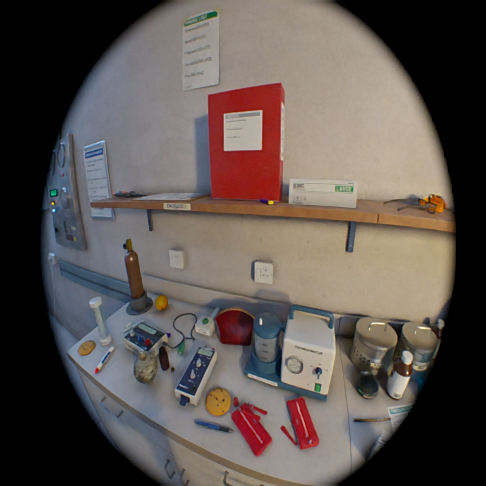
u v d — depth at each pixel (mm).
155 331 871
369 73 629
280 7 660
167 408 612
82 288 1641
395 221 490
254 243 952
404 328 711
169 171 1008
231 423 579
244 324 866
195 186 980
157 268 1211
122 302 1442
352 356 765
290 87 734
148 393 654
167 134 959
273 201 673
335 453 480
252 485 523
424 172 644
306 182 592
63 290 1849
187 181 988
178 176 998
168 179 1023
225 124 667
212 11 738
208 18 752
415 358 621
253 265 983
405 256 742
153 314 1063
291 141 786
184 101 887
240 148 669
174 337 914
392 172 689
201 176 956
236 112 644
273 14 677
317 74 691
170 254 1093
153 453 716
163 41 841
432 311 745
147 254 1212
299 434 531
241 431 548
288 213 582
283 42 697
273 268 952
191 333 934
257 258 966
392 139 661
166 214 1083
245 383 708
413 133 626
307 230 854
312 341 607
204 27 767
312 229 846
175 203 704
